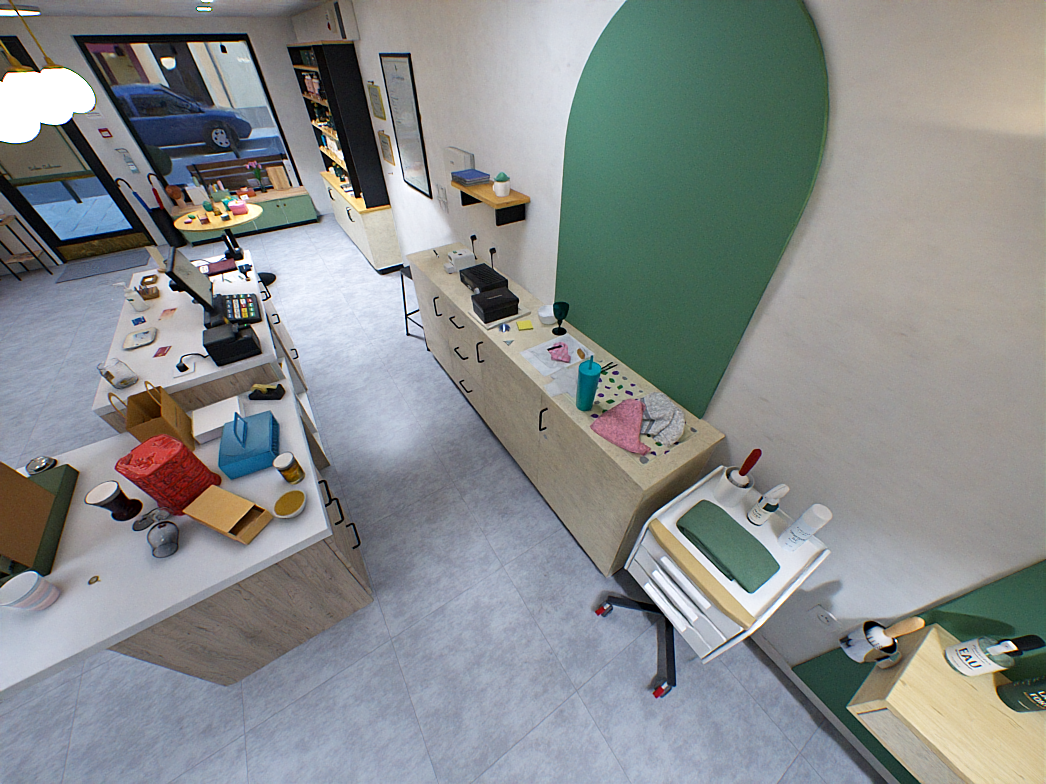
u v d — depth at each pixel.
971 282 0.730
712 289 1.183
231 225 3.607
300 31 4.488
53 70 1.697
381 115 3.176
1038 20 0.571
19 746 1.435
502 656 1.629
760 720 1.460
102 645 1.068
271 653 1.586
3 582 1.135
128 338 1.895
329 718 1.486
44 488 1.364
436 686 1.556
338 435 2.578
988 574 0.877
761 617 0.966
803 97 0.824
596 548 1.746
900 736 0.884
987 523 0.844
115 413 1.580
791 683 1.543
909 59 0.692
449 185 2.416
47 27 3.780
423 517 2.118
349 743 1.431
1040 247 0.647
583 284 1.719
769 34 0.833
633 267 1.426
